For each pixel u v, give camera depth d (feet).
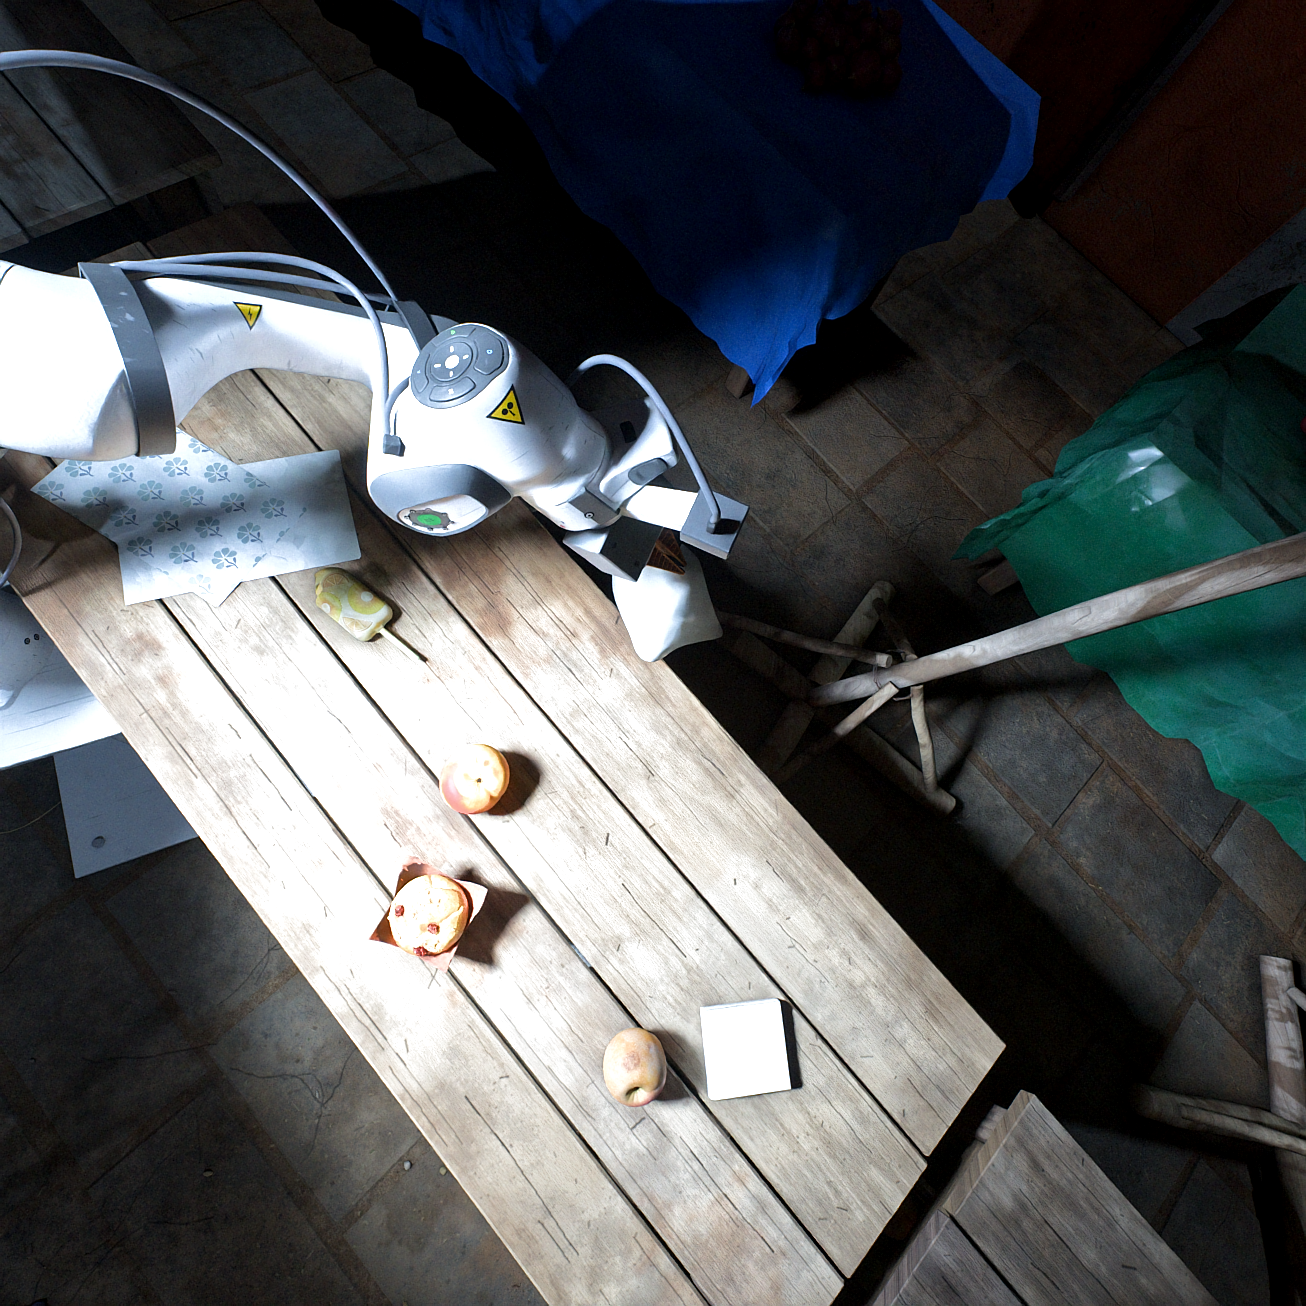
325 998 2.414
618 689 2.946
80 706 3.077
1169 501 4.462
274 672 2.727
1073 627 3.203
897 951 2.799
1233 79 6.427
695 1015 2.597
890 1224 4.151
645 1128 2.452
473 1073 2.419
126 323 1.421
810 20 4.817
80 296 1.400
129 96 3.359
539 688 2.890
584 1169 2.385
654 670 3.000
